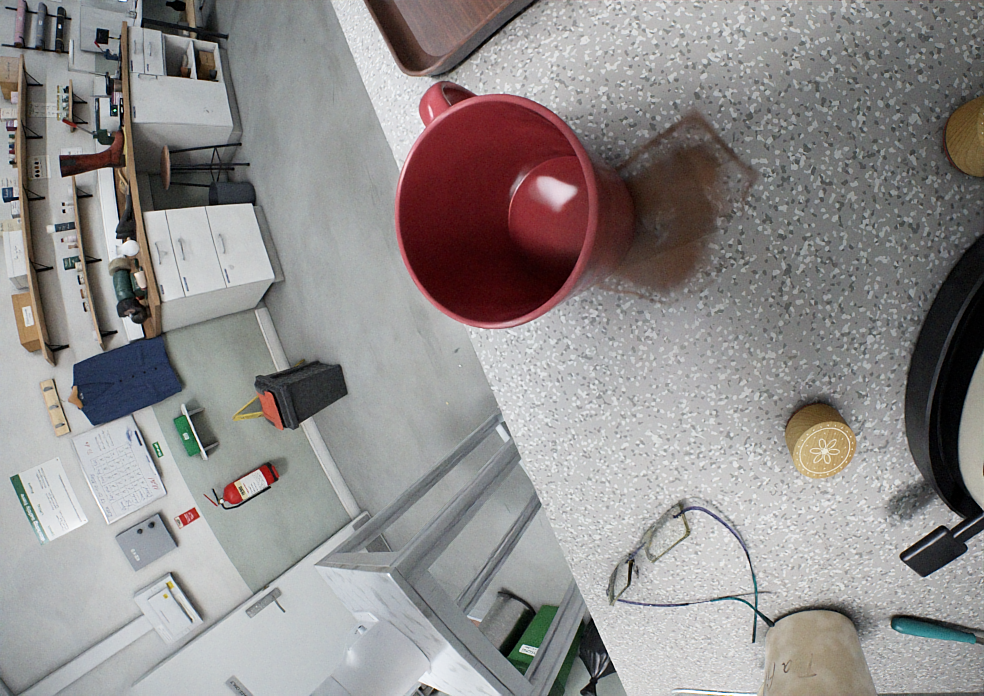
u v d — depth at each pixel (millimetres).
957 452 75
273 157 1860
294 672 1551
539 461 248
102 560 1082
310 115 1561
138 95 1330
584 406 216
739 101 119
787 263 131
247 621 1498
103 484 1226
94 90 1365
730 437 169
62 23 1080
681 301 166
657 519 208
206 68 1855
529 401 237
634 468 208
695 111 132
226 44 1937
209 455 1813
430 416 1688
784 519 158
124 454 1376
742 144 126
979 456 62
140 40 1308
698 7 110
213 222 1721
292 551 2029
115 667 889
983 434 61
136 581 1185
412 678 447
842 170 103
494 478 625
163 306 1453
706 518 188
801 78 99
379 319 1683
